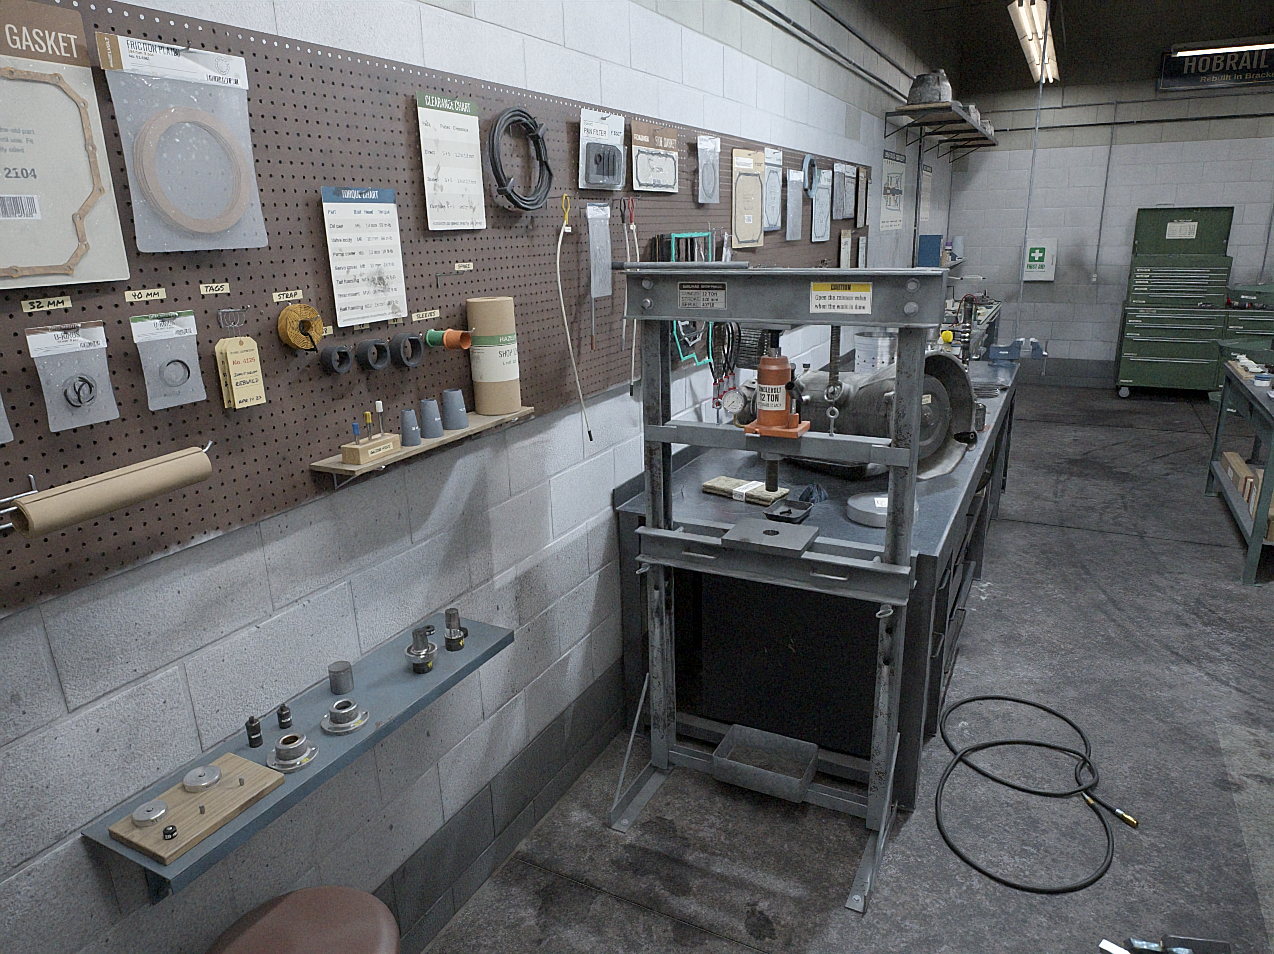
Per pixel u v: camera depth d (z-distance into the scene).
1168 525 5.094
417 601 2.051
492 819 2.459
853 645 2.724
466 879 2.368
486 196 2.066
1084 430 7.394
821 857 2.513
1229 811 2.644
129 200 1.291
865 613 2.674
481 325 1.979
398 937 1.482
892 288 2.091
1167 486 5.821
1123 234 8.709
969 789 2.792
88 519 1.191
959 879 2.411
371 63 1.692
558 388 2.460
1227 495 4.914
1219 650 3.623
